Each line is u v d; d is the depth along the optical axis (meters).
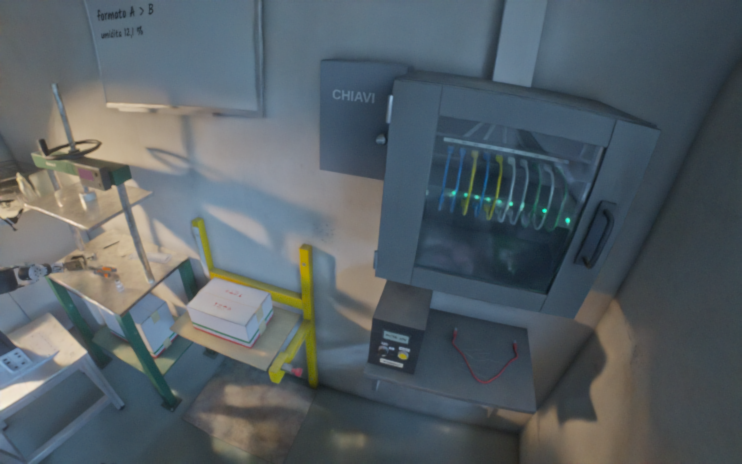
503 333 1.130
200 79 1.032
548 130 0.531
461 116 0.565
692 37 0.616
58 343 1.178
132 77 1.107
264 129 1.072
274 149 1.098
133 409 1.402
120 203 1.159
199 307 1.180
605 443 0.796
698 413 0.548
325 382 1.694
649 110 0.717
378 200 1.079
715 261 0.587
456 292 0.747
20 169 1.669
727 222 0.575
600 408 0.881
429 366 0.995
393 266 0.762
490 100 0.537
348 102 0.859
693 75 0.648
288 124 1.039
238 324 1.134
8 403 0.950
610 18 0.653
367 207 1.103
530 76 0.746
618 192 0.538
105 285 1.226
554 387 1.264
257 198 1.219
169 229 1.473
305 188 1.137
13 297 1.383
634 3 0.622
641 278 0.856
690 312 0.627
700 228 0.646
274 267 1.369
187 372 1.666
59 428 1.253
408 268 0.752
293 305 1.388
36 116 1.429
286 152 1.090
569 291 0.662
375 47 0.855
